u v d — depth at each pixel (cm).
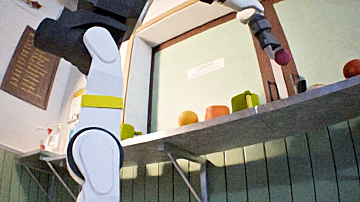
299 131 84.9
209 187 107.7
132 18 77.5
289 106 64.9
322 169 82.1
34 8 223.3
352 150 77.4
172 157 92.9
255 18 95.7
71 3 276.4
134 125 168.5
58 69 240.5
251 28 98.1
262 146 101.7
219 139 88.6
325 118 74.5
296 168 88.9
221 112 80.7
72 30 67.1
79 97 211.2
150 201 122.6
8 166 161.7
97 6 72.4
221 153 111.7
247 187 97.8
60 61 245.2
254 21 95.9
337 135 83.7
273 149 98.2
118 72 65.1
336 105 65.3
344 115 73.0
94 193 47.3
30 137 191.3
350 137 79.9
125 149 99.4
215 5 172.2
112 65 65.3
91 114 59.1
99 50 64.5
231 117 73.3
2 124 168.5
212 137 86.3
